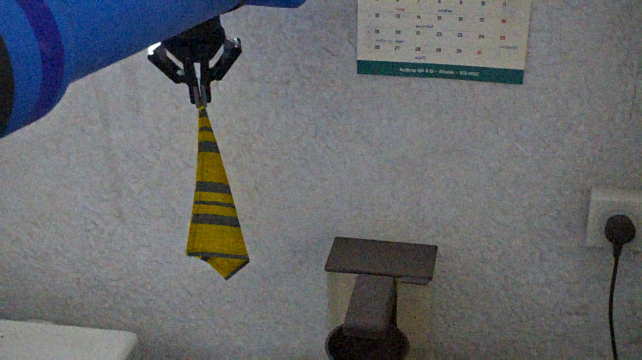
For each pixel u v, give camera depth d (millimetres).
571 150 1466
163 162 1625
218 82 1532
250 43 1488
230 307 1744
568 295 1588
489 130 1477
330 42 1461
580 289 1578
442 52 1431
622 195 1455
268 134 1558
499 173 1508
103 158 1645
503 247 1570
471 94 1455
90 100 1596
